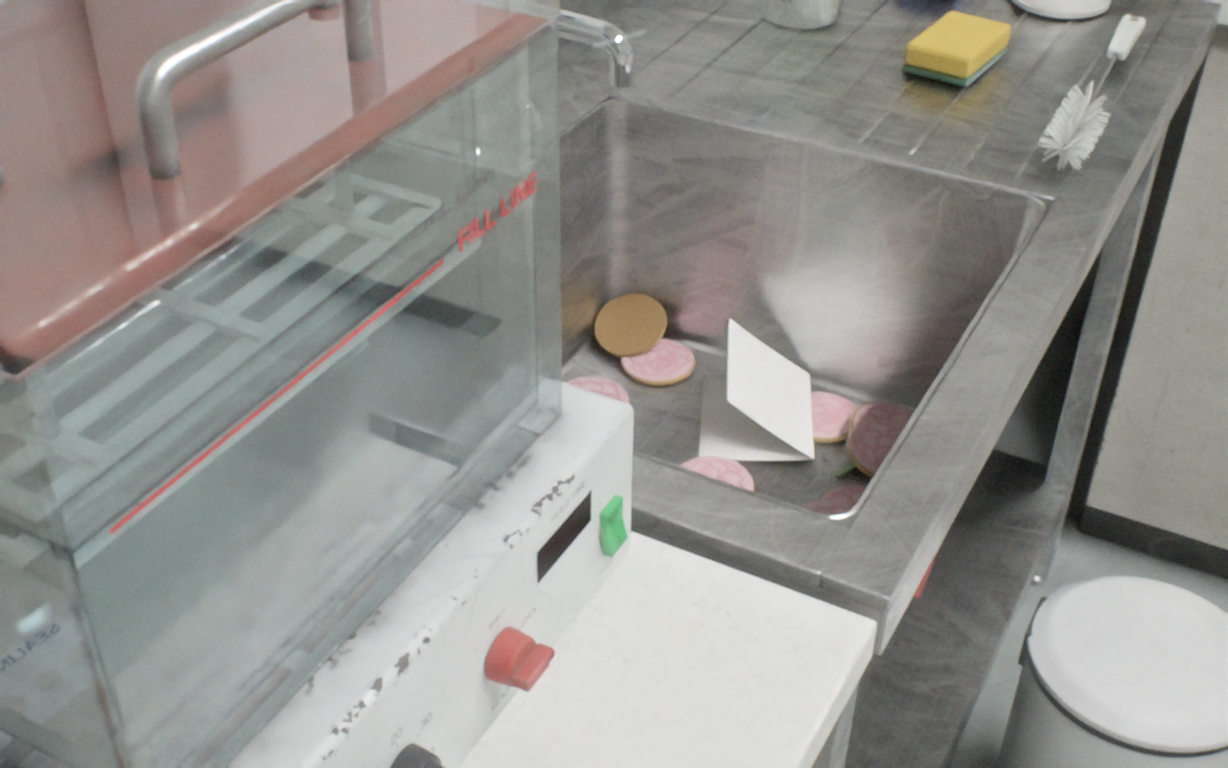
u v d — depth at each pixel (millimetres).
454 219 684
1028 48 1559
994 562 1929
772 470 1396
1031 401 2548
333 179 571
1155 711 1496
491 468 794
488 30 644
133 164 574
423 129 638
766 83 1488
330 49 664
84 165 573
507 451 806
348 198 604
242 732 631
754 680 836
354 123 603
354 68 611
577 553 831
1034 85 1484
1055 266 1201
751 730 807
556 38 694
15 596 532
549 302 795
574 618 858
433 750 737
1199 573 2199
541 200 730
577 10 1562
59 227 534
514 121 682
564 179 1422
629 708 820
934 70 1485
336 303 619
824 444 1428
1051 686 1546
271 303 578
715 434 1440
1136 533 2223
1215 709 1498
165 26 648
